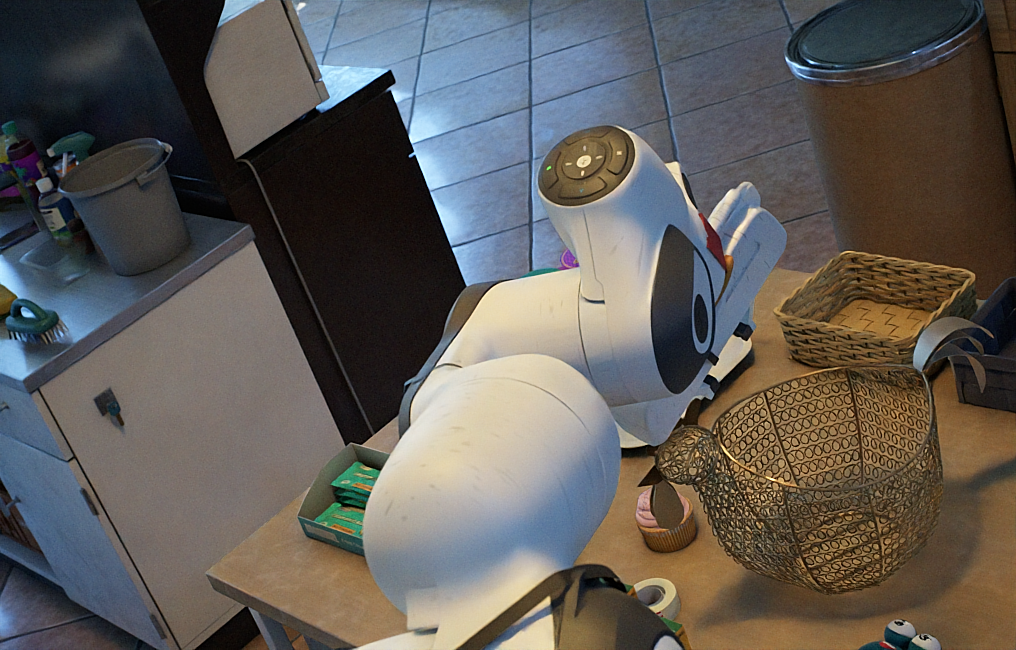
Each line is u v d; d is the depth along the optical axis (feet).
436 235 12.136
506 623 2.382
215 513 10.795
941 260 11.177
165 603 10.633
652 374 3.450
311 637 6.031
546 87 18.378
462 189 16.686
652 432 4.070
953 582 5.032
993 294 5.890
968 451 5.551
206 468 10.696
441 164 17.453
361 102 11.496
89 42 10.996
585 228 3.469
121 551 10.362
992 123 10.924
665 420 4.119
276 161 11.088
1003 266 11.310
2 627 12.417
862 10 11.413
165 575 10.602
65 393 9.931
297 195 11.243
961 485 5.412
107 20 10.634
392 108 11.696
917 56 10.454
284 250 11.236
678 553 5.599
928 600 5.001
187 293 10.408
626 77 17.832
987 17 10.623
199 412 10.598
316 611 6.010
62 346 9.926
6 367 9.935
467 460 2.515
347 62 21.589
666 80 17.376
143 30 10.362
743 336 4.346
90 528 10.454
